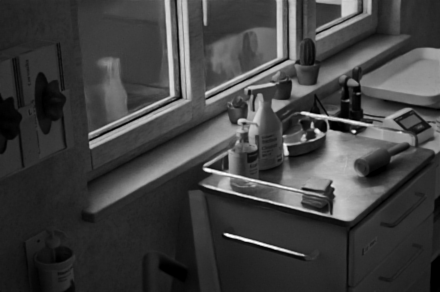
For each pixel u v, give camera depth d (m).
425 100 3.052
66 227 2.212
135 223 2.435
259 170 2.595
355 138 2.797
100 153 2.381
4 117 1.870
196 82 2.679
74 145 2.184
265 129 2.550
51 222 2.166
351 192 2.435
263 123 2.547
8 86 1.882
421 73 3.387
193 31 2.621
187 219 1.133
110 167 2.460
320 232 2.352
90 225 2.285
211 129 2.730
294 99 2.957
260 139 2.554
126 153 2.506
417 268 2.714
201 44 2.666
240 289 2.572
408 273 2.659
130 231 2.424
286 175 2.555
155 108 2.601
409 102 3.090
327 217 2.312
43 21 2.028
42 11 2.020
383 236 2.453
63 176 2.171
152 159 2.530
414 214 2.614
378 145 2.737
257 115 2.555
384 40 3.574
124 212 2.388
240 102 2.758
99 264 2.342
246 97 2.962
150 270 0.990
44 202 2.134
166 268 1.039
